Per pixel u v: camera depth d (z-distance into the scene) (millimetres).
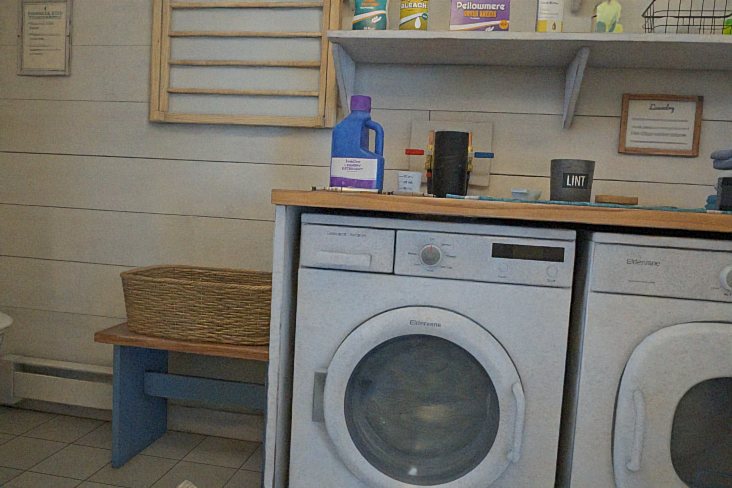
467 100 1848
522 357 1233
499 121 1837
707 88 1722
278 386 1305
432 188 1685
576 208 1145
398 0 1865
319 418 1291
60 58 2082
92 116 2082
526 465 1247
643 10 1739
